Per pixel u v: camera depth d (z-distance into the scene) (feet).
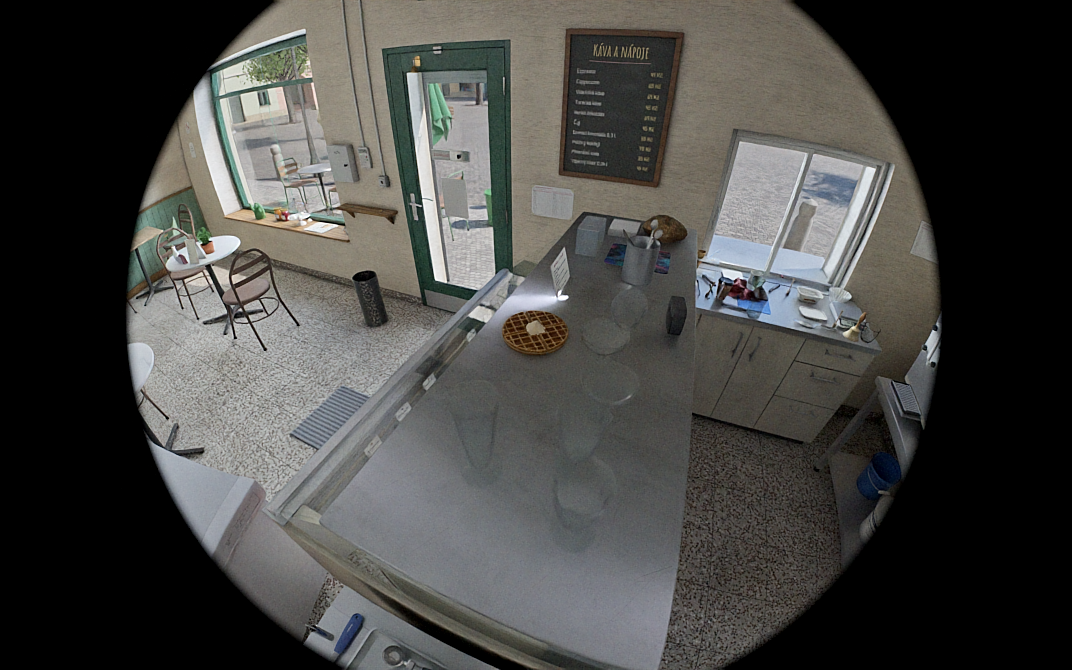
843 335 5.463
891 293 5.981
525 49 6.270
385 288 11.527
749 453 6.986
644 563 1.598
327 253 11.729
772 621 4.345
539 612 1.424
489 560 1.607
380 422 4.029
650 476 1.990
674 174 6.542
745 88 5.342
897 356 6.503
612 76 5.990
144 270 10.978
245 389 8.055
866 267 5.975
